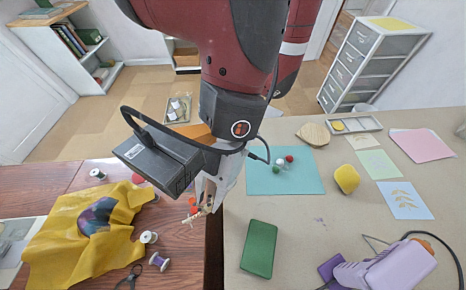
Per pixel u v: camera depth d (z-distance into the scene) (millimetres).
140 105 1932
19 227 483
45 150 1537
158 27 178
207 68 170
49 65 1693
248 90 176
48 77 1695
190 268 425
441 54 1044
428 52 1111
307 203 373
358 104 1541
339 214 358
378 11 3231
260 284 287
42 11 1499
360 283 217
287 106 1915
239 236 333
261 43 148
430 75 1108
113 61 2350
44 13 1461
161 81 2242
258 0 131
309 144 476
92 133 1665
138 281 409
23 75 1508
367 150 461
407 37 1232
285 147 467
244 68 159
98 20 2003
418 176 413
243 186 398
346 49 2828
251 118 168
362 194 385
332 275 289
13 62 1438
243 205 370
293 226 344
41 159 1476
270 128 515
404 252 215
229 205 370
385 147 469
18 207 520
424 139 481
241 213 360
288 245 323
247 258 289
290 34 422
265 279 291
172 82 2226
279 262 306
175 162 128
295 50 448
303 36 424
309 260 308
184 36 178
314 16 401
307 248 320
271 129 512
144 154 132
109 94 2065
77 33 1905
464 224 345
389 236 332
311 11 386
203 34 156
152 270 422
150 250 449
